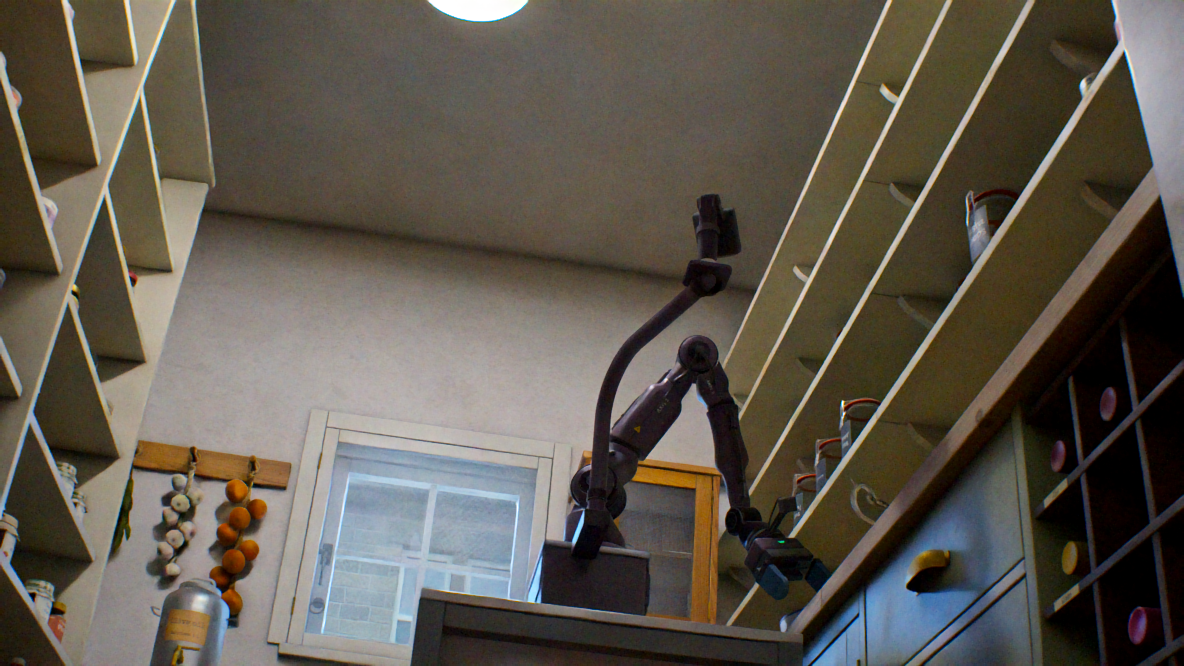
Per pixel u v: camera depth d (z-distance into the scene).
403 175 3.862
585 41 3.344
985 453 1.408
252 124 3.710
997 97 2.001
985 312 2.019
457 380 3.887
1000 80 1.969
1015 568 1.282
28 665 2.702
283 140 3.762
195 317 3.867
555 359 3.974
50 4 2.151
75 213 2.465
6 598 2.333
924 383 2.210
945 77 2.356
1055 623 1.209
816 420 2.901
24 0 2.145
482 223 4.033
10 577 2.240
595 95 3.513
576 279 4.139
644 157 3.713
